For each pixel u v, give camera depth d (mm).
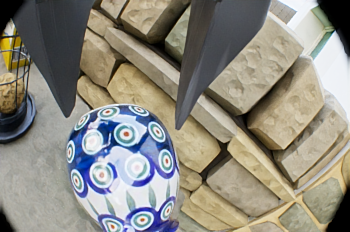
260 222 294
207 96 259
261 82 201
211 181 290
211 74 69
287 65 174
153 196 122
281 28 156
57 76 72
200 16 68
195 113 242
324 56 410
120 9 232
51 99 231
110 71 284
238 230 325
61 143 200
